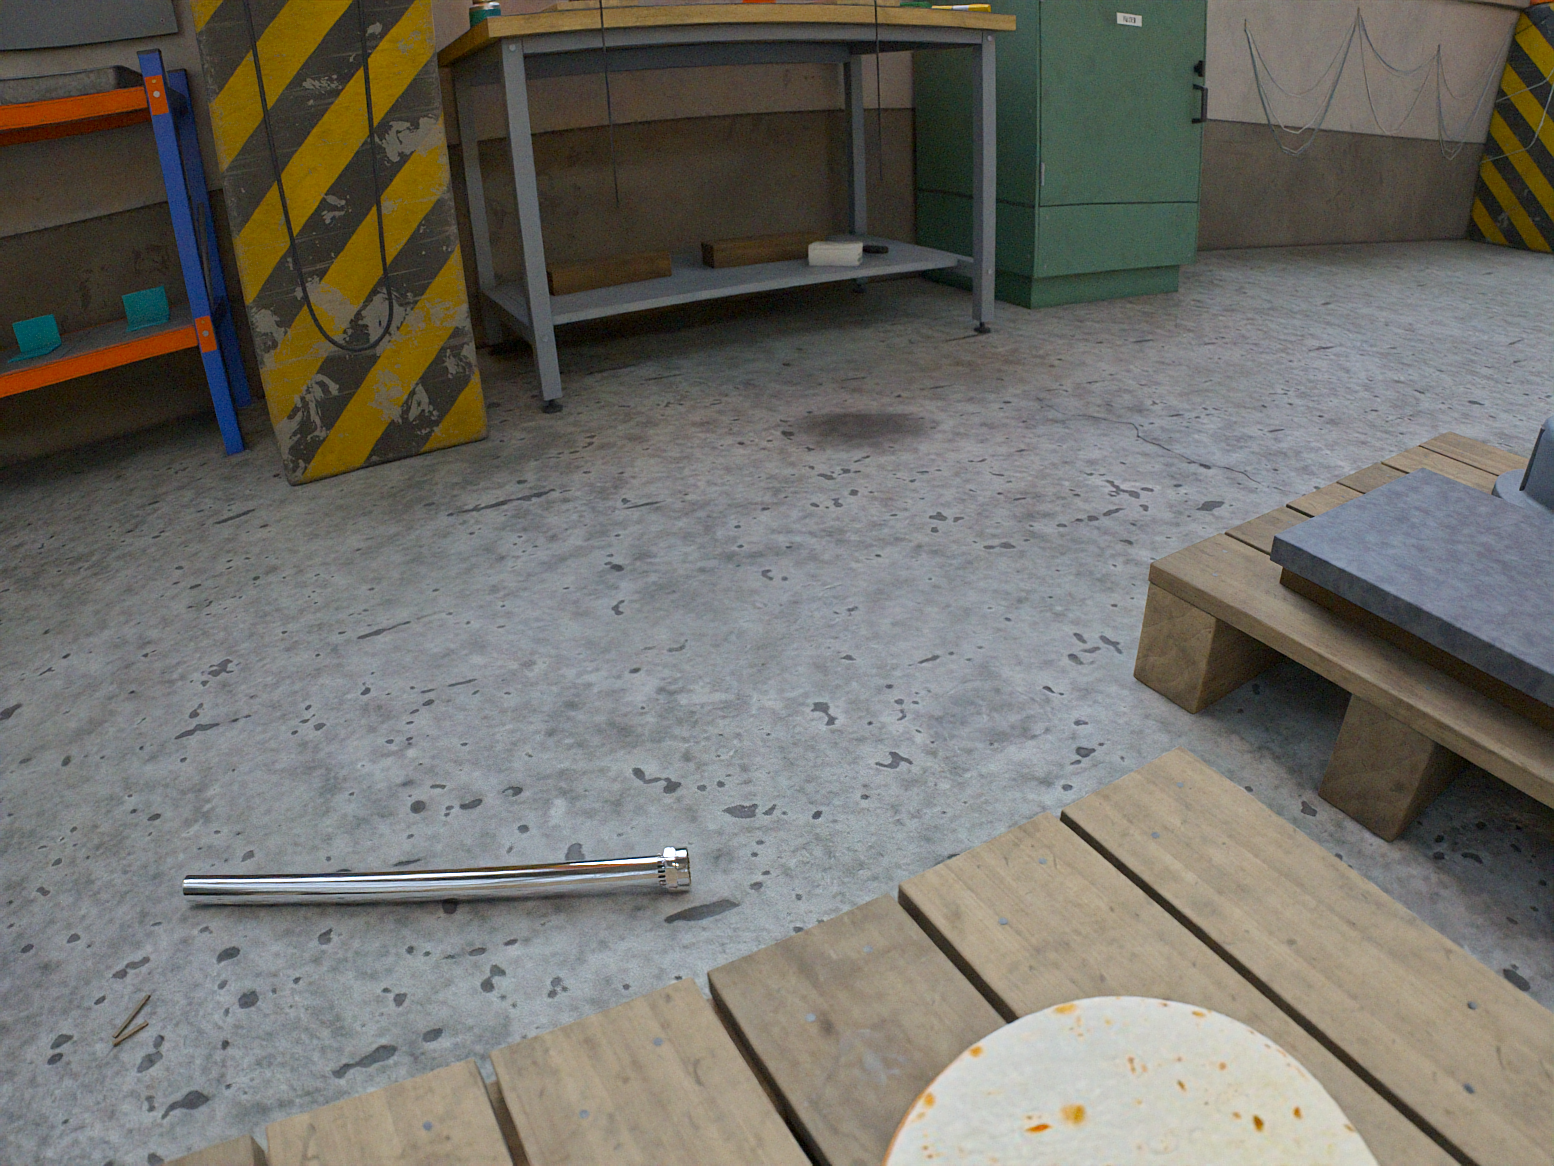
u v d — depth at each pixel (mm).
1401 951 471
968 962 512
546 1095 444
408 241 1535
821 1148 413
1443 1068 401
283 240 1432
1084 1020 455
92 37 1655
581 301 2009
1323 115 3494
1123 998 464
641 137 2371
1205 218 3418
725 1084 450
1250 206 3510
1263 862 553
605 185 2389
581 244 2432
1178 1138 386
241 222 1384
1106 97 2272
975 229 2179
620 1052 469
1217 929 510
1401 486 898
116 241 1874
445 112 2117
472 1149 413
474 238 2196
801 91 2504
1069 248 2432
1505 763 607
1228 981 474
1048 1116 408
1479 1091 388
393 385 1633
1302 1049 426
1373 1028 430
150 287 1959
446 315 1624
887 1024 478
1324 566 767
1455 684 693
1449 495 874
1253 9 3081
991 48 1947
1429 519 825
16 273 1789
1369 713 718
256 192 1375
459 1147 414
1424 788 708
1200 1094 405
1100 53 2202
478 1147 414
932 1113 417
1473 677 679
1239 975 477
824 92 2535
